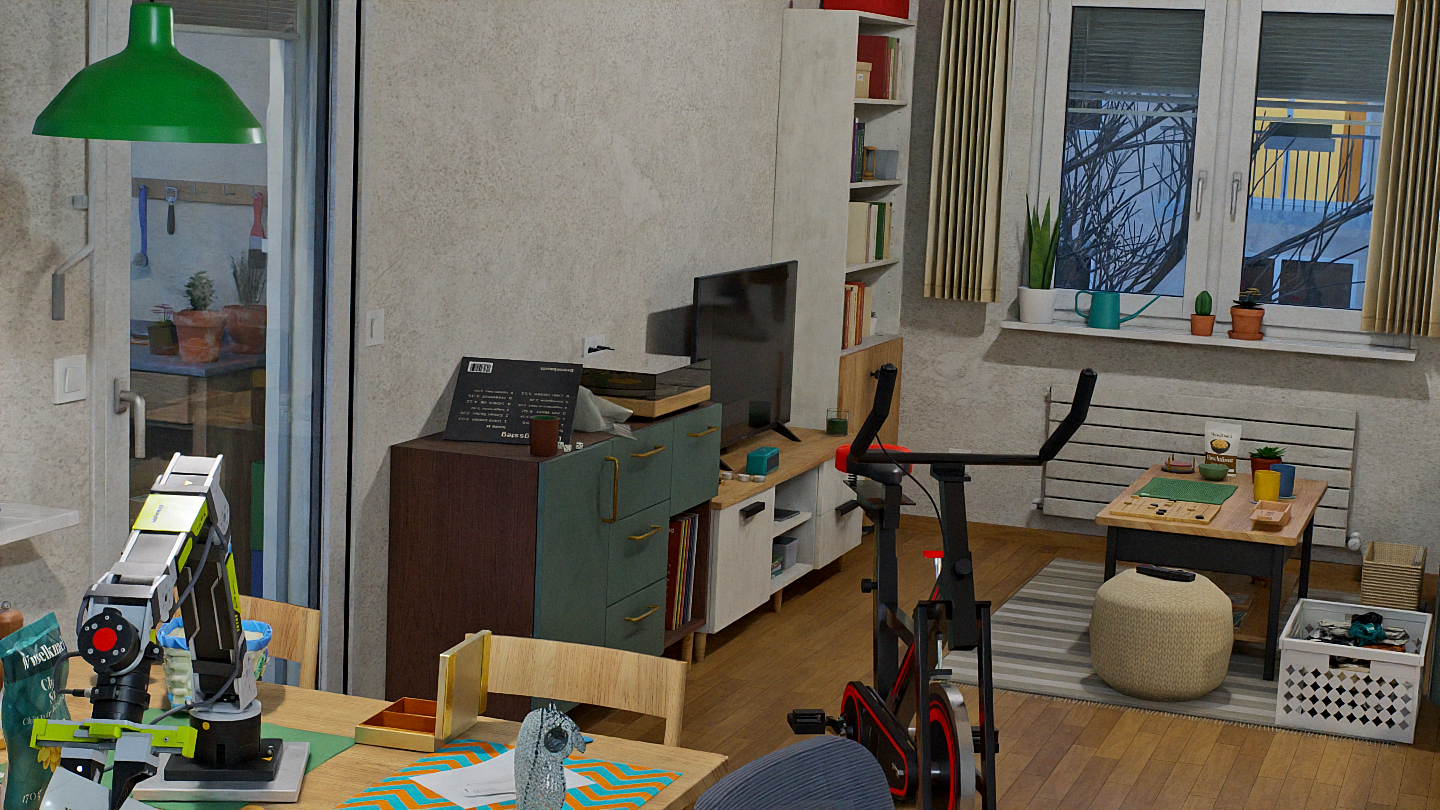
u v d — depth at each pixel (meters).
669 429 5.821
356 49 4.928
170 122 2.686
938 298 8.387
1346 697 5.916
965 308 8.353
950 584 4.384
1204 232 7.997
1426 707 6.262
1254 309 7.848
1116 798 5.304
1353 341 7.872
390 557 5.264
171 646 3.118
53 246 3.958
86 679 3.327
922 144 8.336
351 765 2.968
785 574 7.095
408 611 5.264
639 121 6.504
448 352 5.471
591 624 5.436
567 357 6.166
